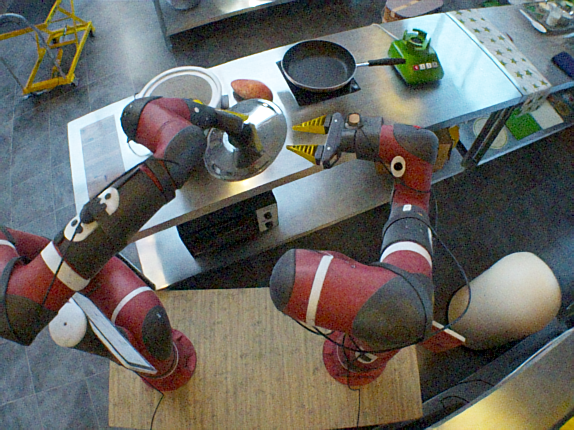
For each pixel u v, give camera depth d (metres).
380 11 2.903
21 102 2.535
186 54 2.666
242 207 1.592
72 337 0.601
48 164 2.259
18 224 2.069
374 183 1.941
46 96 2.543
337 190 1.923
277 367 1.154
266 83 1.442
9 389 1.638
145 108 0.654
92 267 0.552
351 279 0.511
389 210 2.098
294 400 1.110
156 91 1.189
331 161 0.836
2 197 2.157
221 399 1.109
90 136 1.345
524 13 1.734
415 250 0.601
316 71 1.312
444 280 1.921
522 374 0.967
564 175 2.211
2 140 2.372
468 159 1.919
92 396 1.657
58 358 1.731
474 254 1.980
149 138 0.640
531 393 0.940
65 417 1.598
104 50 2.741
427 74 1.411
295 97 1.296
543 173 2.214
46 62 2.731
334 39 1.561
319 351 1.176
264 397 1.114
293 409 1.097
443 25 1.635
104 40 2.802
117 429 1.592
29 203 2.133
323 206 1.885
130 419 1.071
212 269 1.760
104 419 1.609
